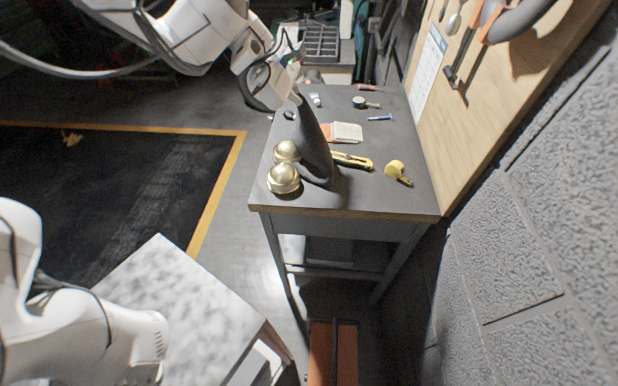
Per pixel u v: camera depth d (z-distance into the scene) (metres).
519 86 0.406
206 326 0.530
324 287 1.312
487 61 0.495
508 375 0.422
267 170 0.765
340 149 0.824
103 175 1.994
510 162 0.446
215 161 2.084
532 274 0.386
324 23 2.174
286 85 0.568
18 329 0.259
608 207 0.286
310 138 0.667
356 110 0.968
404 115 0.943
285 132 0.885
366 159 0.766
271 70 0.523
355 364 0.953
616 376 0.273
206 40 0.423
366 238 0.790
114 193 1.873
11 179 1.977
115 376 0.409
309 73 1.436
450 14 0.671
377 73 1.897
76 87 2.907
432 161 0.733
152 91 2.830
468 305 0.547
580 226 0.316
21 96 2.791
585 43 0.323
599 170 0.298
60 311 0.326
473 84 0.540
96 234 1.649
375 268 1.056
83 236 1.641
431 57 0.780
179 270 0.609
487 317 0.485
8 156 2.151
